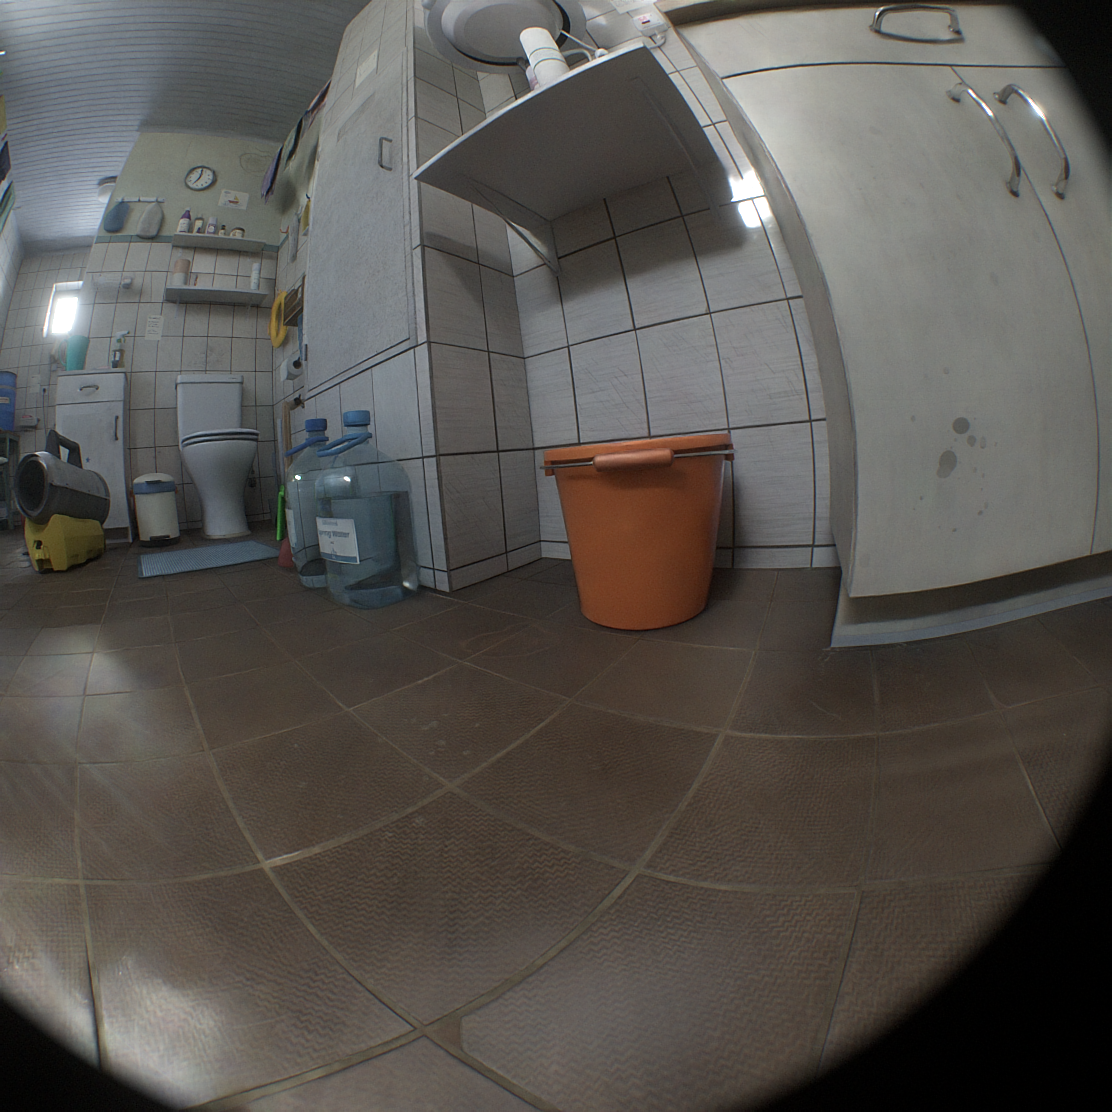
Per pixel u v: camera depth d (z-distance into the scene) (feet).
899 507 0.615
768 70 0.578
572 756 0.817
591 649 1.433
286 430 3.392
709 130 1.669
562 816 0.600
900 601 0.672
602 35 1.934
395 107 2.565
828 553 1.526
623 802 0.601
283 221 7.276
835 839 0.184
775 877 0.196
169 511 4.459
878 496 0.675
